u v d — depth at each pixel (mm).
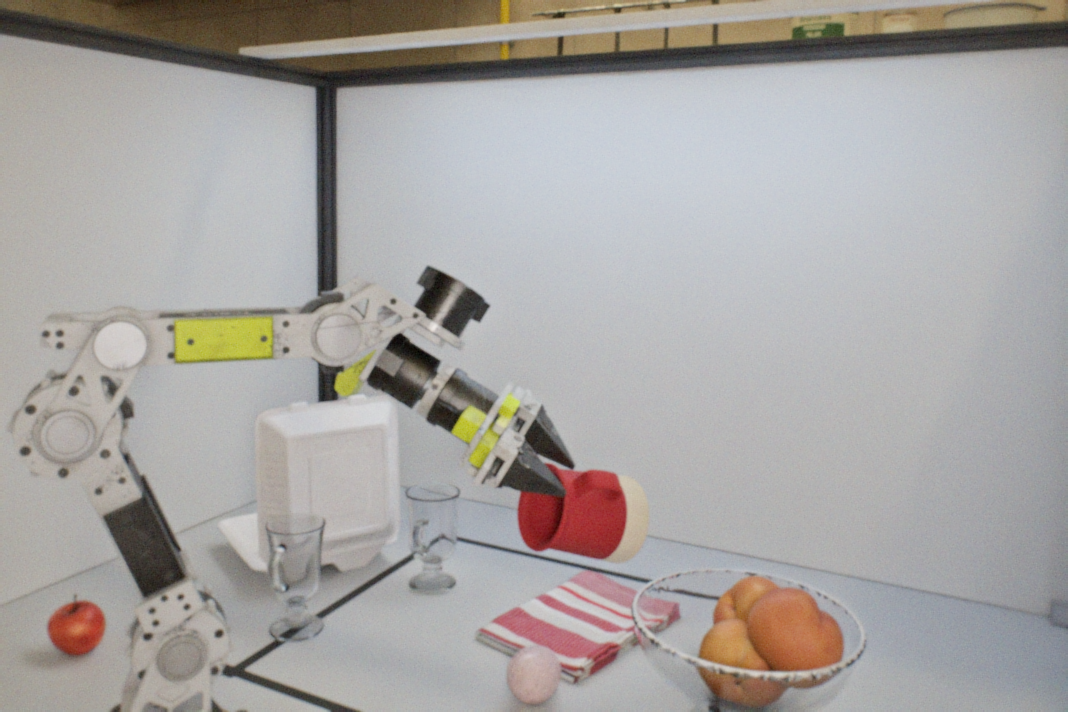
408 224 1678
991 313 1229
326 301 827
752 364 1391
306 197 1717
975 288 1236
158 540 777
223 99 1518
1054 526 1212
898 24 2048
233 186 1549
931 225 1256
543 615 1186
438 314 868
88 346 740
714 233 1403
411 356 866
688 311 1433
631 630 1132
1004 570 1245
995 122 1209
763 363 1382
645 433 1484
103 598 1242
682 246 1430
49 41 1223
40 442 733
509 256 1581
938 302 1259
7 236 1196
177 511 1479
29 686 1020
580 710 986
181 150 1445
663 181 1436
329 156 1724
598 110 1480
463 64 1561
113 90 1328
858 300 1310
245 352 791
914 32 1221
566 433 1554
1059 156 1177
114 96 1330
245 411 1605
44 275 1246
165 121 1414
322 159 1735
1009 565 1242
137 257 1382
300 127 1691
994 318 1228
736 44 1336
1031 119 1189
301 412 1269
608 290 1496
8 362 1207
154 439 1430
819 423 1349
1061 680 1061
